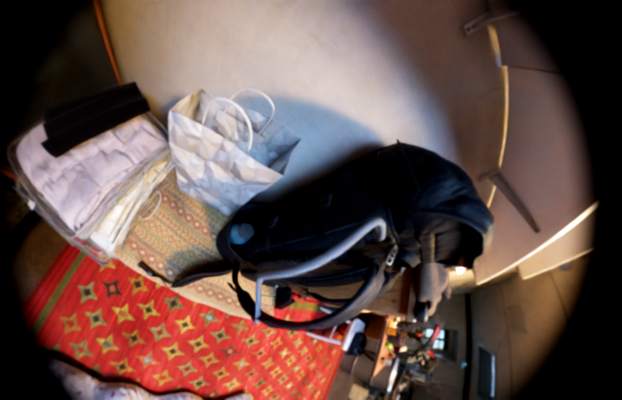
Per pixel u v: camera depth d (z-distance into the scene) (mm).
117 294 292
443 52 89
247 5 113
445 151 237
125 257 251
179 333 436
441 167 114
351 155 390
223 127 299
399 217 163
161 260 350
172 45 176
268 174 271
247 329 720
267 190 691
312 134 379
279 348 782
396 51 134
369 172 238
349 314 149
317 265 125
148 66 223
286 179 579
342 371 1044
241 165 264
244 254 424
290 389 612
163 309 444
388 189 174
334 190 271
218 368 451
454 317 1823
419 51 112
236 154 236
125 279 356
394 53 139
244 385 464
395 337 583
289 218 313
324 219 235
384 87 206
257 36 177
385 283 226
